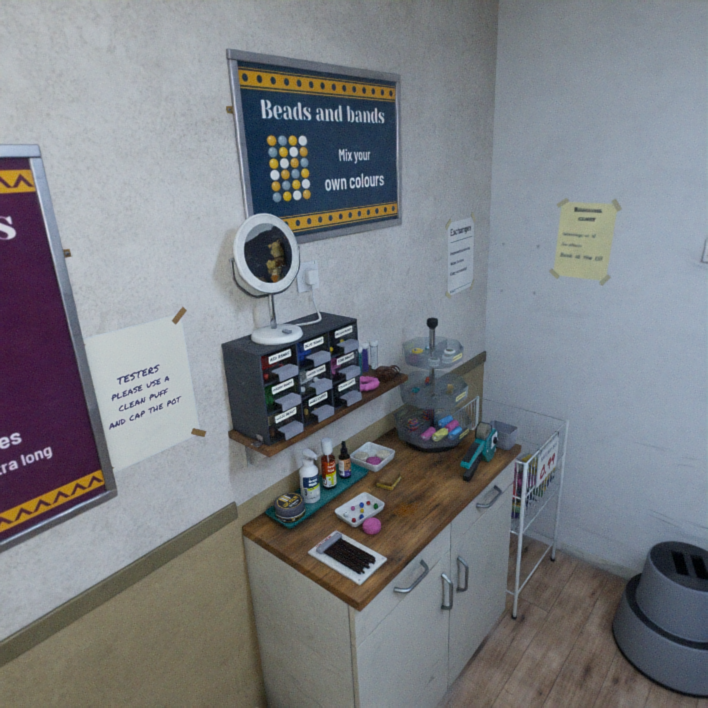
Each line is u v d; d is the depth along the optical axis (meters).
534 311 2.278
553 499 2.484
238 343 1.310
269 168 1.326
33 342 0.985
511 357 2.416
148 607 1.304
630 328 2.038
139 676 1.322
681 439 2.030
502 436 1.798
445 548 1.563
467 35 1.897
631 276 1.982
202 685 1.496
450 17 1.798
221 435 1.378
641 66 1.775
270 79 1.278
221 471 1.401
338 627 1.302
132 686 1.312
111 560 1.202
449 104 1.892
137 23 1.025
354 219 1.608
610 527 2.332
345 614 1.264
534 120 2.053
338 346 1.495
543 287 2.221
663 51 1.724
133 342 1.139
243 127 1.238
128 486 1.199
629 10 1.753
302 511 1.504
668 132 1.778
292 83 1.331
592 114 1.914
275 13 1.261
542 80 1.992
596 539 2.395
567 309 2.180
